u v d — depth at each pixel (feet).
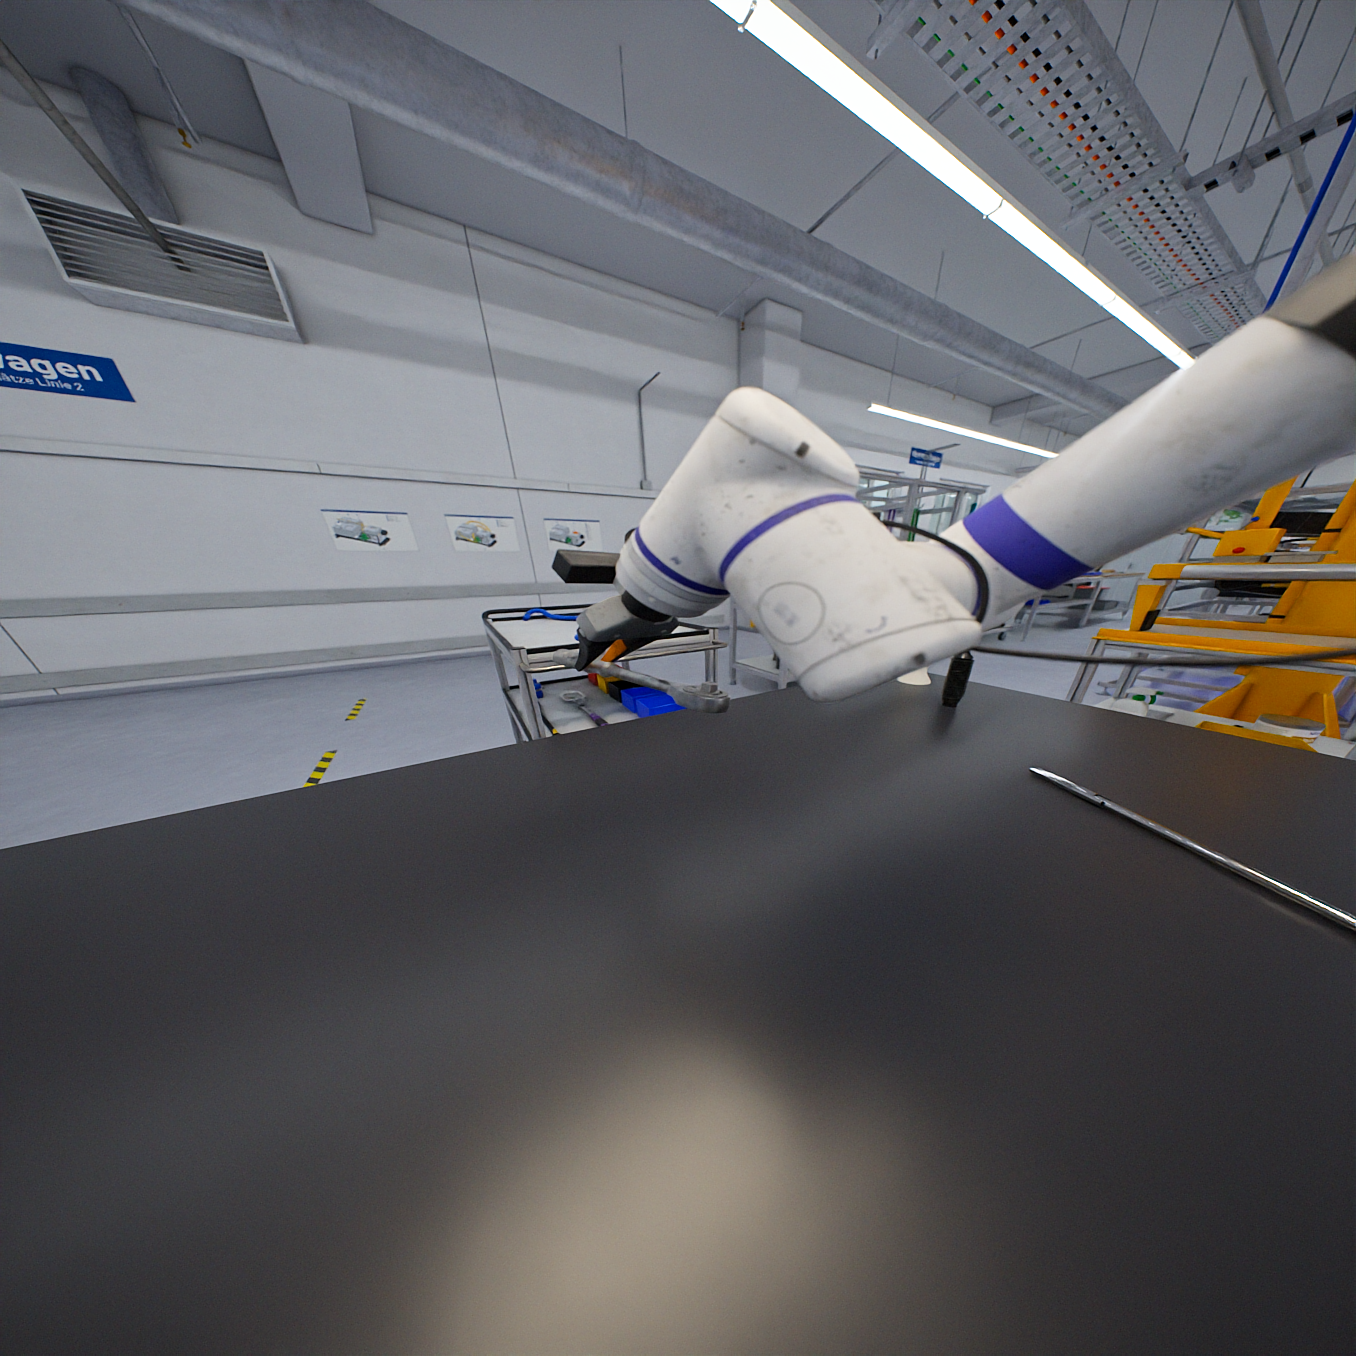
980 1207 0.702
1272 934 1.200
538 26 6.612
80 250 7.969
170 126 7.952
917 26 4.316
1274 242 11.437
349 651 12.464
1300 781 2.014
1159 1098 0.839
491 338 11.447
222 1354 0.582
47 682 9.747
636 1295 0.623
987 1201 0.708
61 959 1.192
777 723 2.884
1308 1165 0.743
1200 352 16.916
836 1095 0.854
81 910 1.367
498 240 10.789
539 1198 0.721
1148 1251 0.654
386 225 9.752
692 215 7.995
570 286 11.881
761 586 0.727
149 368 8.858
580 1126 0.813
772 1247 0.665
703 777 2.160
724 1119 0.820
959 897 1.354
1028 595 0.860
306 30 5.194
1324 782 2.001
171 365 8.984
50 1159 0.781
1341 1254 0.648
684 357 14.125
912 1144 0.780
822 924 1.261
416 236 10.052
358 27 5.315
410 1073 0.905
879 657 0.617
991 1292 0.620
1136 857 1.520
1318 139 8.635
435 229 10.164
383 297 10.157
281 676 11.921
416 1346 0.585
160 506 9.641
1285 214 10.509
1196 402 0.577
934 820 1.762
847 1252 0.658
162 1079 0.902
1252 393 0.539
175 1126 0.825
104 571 9.589
